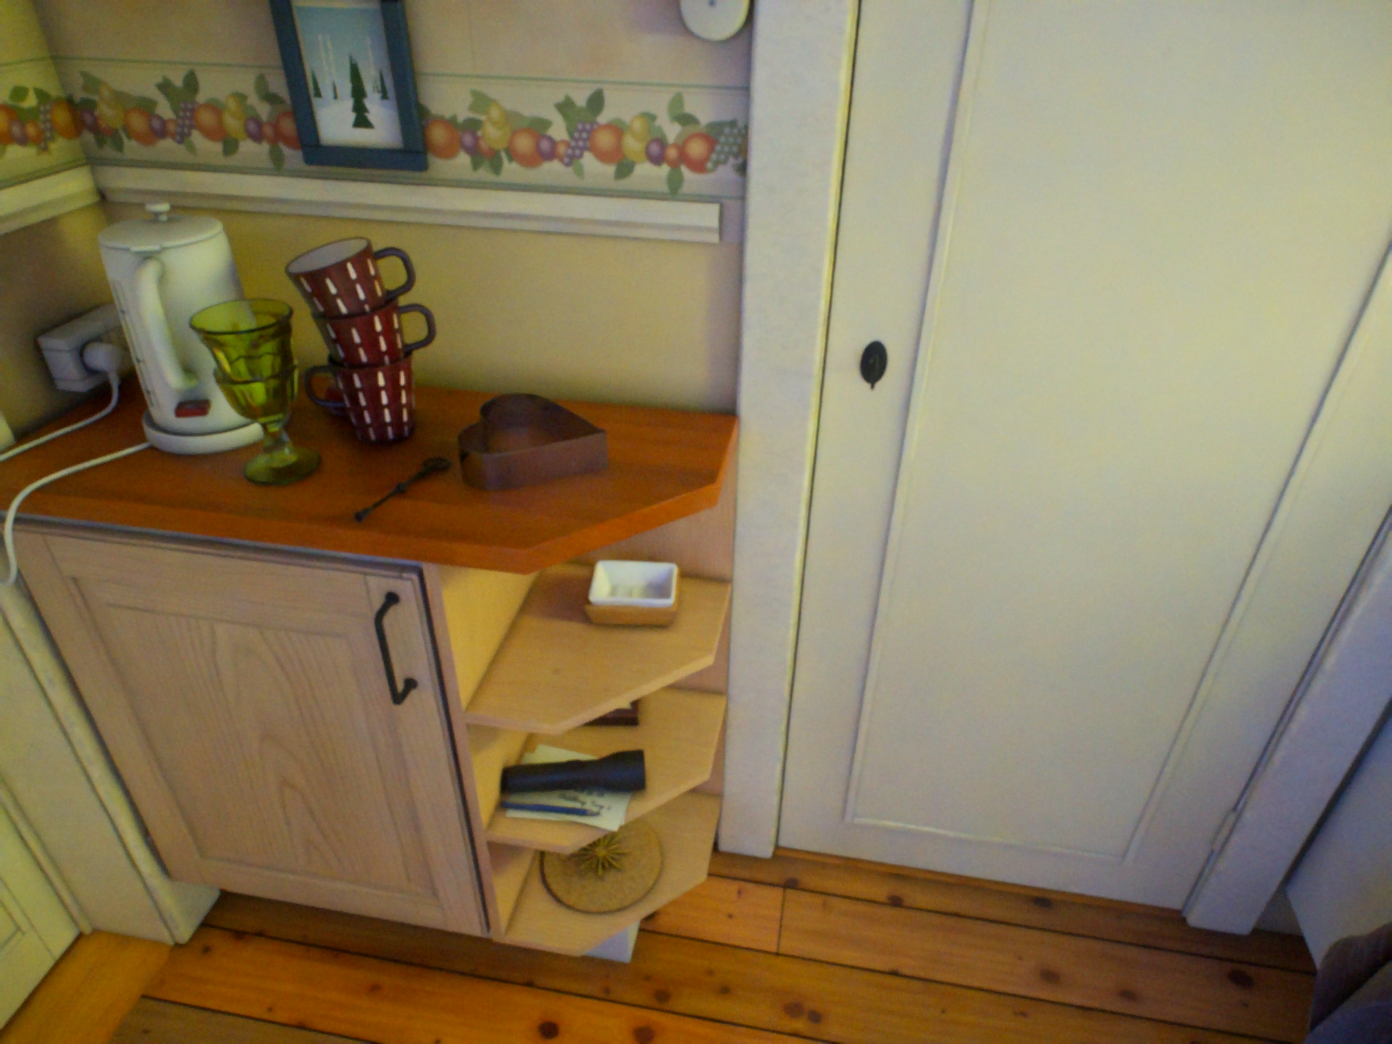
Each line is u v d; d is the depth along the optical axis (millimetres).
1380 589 1148
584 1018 1410
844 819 1587
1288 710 1301
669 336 1153
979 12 904
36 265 1108
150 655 1132
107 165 1151
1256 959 1511
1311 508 1131
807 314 1084
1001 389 1117
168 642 1112
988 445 1161
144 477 1016
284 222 1160
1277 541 1163
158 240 953
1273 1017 1430
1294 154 927
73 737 1228
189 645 1109
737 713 1465
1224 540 1176
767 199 1020
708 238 1067
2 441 1066
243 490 997
